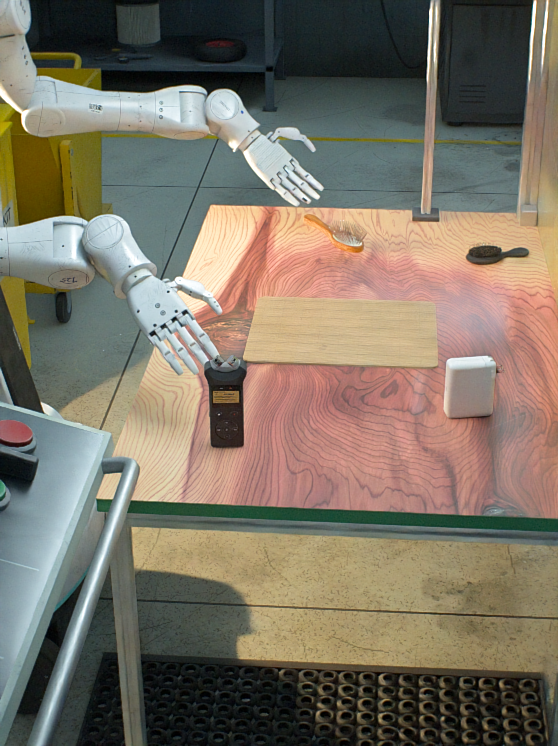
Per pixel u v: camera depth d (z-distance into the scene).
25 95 2.482
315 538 3.043
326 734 2.443
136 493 1.856
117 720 2.497
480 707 2.523
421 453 1.951
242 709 2.514
